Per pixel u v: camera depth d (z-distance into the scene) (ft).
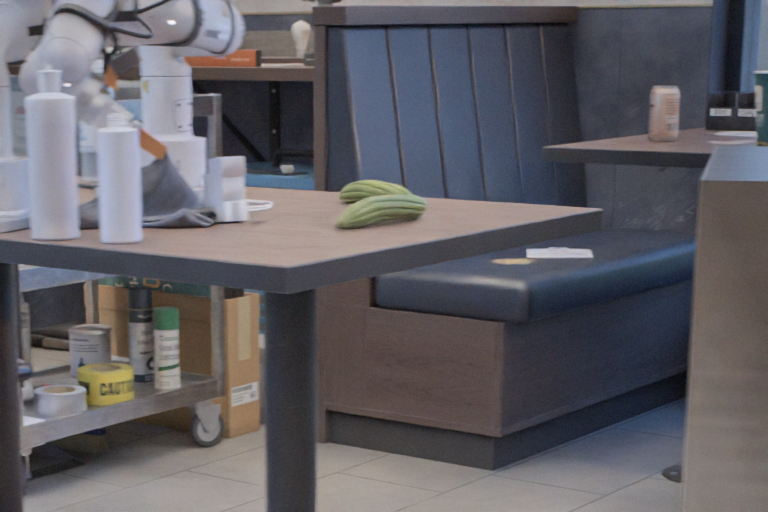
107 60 7.760
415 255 7.091
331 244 7.066
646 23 15.676
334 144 13.629
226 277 6.643
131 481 13.220
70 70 7.567
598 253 14.276
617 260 13.949
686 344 15.544
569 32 16.031
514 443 13.590
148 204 7.906
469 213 8.155
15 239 7.370
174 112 9.010
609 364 14.431
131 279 14.907
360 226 7.634
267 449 8.194
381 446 14.033
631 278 14.069
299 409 8.070
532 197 15.559
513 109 15.307
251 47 18.555
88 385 13.415
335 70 13.476
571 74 16.066
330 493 12.809
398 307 13.582
